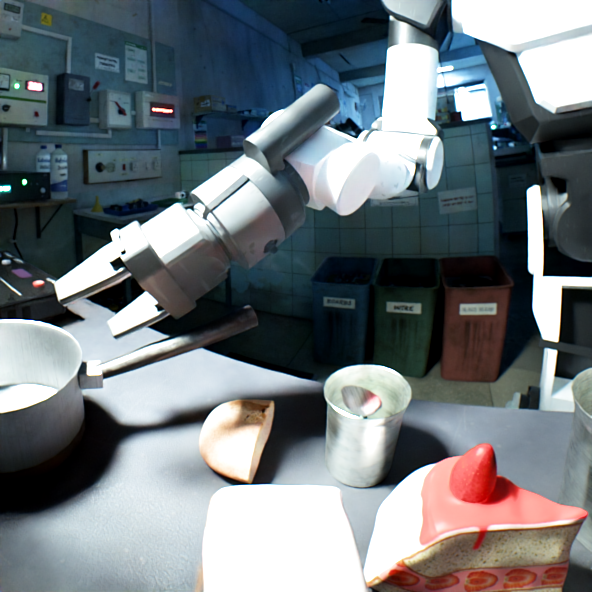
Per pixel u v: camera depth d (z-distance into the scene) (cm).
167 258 22.8
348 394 13.7
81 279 22.0
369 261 145.1
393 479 12.2
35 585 7.0
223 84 319.8
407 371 93.5
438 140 38.3
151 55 243.8
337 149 26.3
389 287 107.8
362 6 399.2
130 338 40.1
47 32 177.6
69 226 168.6
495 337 74.8
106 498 14.0
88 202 181.5
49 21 181.1
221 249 24.4
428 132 40.8
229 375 30.2
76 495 14.1
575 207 24.4
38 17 175.8
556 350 19.6
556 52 25.7
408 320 99.6
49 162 151.7
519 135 564.0
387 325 104.9
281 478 15.0
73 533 10.8
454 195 127.7
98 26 209.2
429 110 42.3
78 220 168.4
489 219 113.5
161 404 25.8
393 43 48.2
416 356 93.0
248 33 387.1
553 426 10.1
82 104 178.6
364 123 985.5
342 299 120.3
